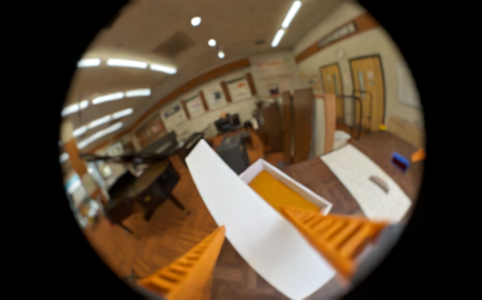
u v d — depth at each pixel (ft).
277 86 15.300
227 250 1.016
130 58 3.170
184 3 1.554
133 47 2.488
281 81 14.860
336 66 5.914
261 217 0.311
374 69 2.103
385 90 1.937
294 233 0.226
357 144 1.839
